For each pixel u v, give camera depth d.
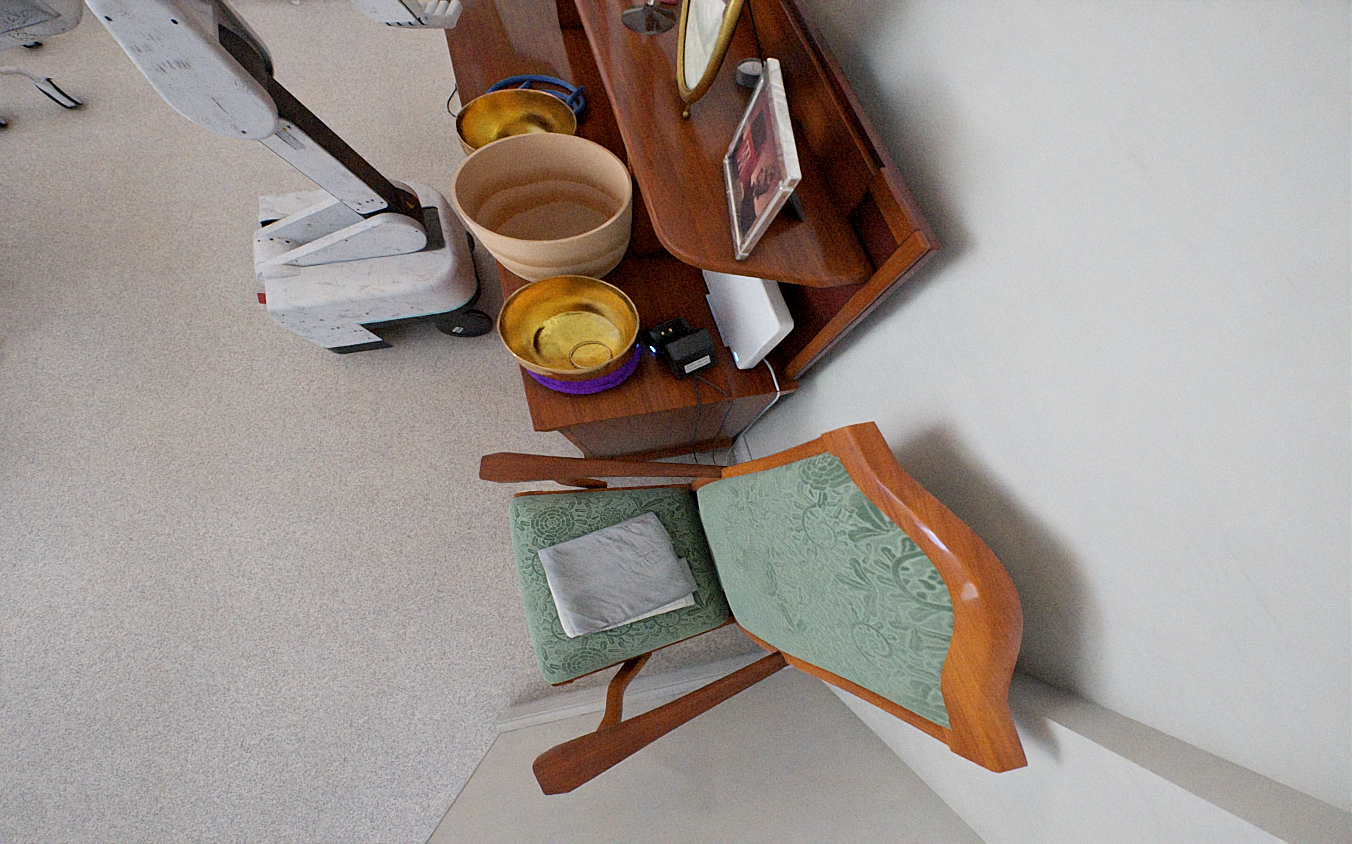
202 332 1.534
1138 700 0.362
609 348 0.722
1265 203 0.224
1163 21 0.241
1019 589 0.454
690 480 1.461
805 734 0.861
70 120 1.772
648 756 0.884
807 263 0.452
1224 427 0.263
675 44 0.537
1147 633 0.341
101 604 1.276
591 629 0.823
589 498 0.961
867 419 0.647
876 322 0.562
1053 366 0.354
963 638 0.379
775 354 0.774
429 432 1.468
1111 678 0.380
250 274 1.608
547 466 0.745
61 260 1.590
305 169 0.958
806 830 0.623
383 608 1.307
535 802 0.801
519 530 0.929
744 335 0.695
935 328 0.467
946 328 0.452
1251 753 0.296
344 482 1.408
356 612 1.301
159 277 1.588
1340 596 0.237
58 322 1.521
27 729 1.182
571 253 0.615
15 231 1.615
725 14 0.365
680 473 0.771
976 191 0.377
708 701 0.667
